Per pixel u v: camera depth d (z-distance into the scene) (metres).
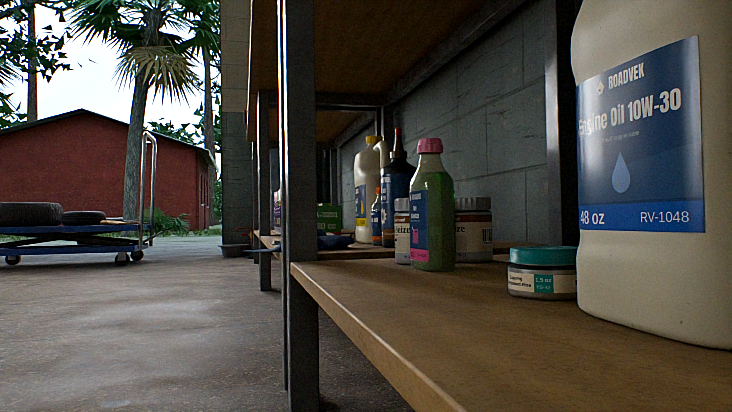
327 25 1.476
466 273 0.571
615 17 0.285
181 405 0.827
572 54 0.332
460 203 0.703
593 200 0.309
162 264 3.623
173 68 13.178
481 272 0.578
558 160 1.026
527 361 0.221
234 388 0.905
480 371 0.207
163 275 2.865
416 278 0.531
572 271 0.378
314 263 0.736
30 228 3.390
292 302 0.777
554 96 1.037
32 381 0.972
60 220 3.694
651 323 0.261
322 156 4.547
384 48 1.683
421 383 0.203
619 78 0.285
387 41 1.617
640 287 0.269
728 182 0.233
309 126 0.791
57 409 0.822
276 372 0.995
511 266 0.403
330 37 1.573
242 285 2.352
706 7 0.237
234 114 4.436
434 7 1.364
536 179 1.234
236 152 4.430
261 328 1.404
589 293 0.312
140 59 11.763
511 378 0.198
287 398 0.849
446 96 1.772
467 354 0.233
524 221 1.289
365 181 1.284
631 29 0.273
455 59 1.695
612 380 0.194
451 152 1.734
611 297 0.291
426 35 1.570
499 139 1.410
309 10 0.797
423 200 0.598
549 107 1.054
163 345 1.232
